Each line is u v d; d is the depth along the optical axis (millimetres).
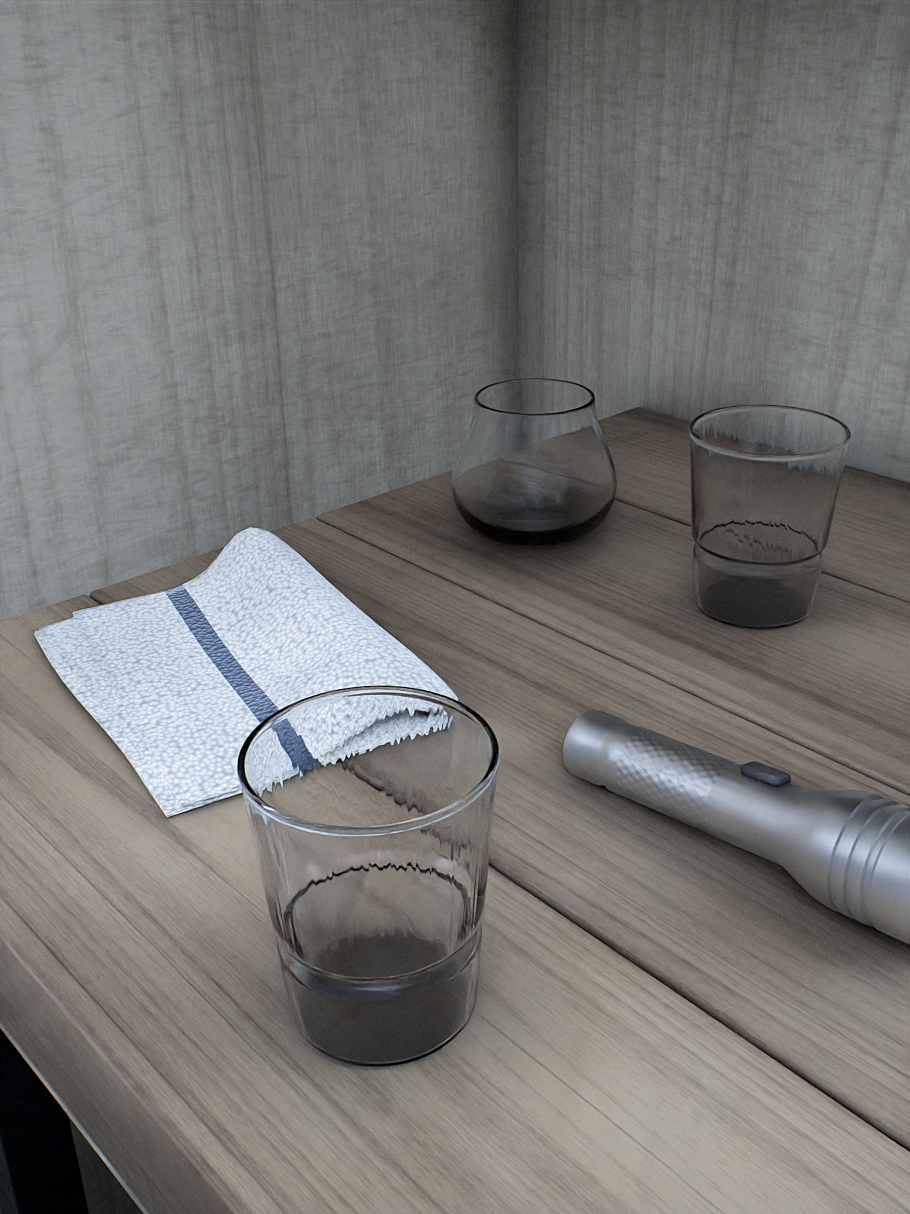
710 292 921
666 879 484
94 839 515
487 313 1054
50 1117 753
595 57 933
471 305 1039
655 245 945
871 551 746
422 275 994
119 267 823
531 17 966
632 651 645
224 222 864
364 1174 370
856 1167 369
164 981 442
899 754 556
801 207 845
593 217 982
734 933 457
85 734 586
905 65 764
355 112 906
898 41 763
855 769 550
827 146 818
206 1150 379
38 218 778
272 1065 407
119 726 583
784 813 461
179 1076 404
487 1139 380
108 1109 428
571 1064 404
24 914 475
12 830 522
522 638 660
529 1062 405
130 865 499
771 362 901
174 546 920
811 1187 363
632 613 682
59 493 846
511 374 1096
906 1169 368
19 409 809
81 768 561
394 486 1046
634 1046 410
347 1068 405
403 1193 364
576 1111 388
